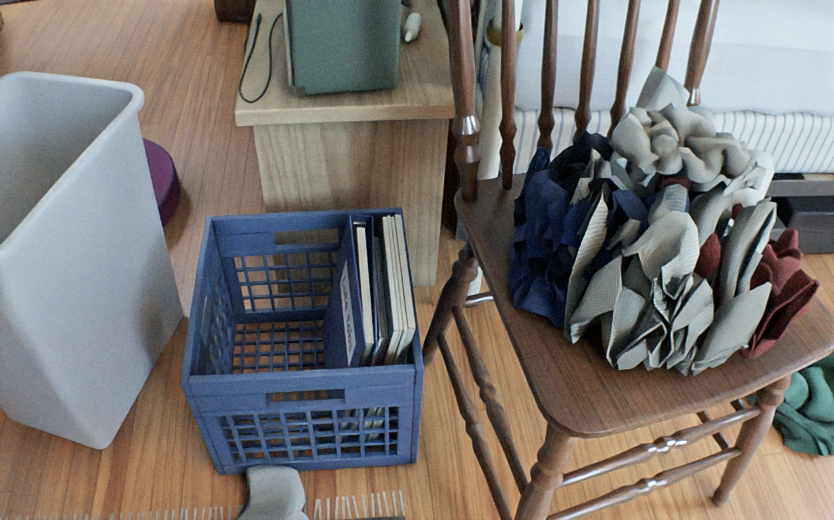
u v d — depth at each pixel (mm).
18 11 2224
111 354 1034
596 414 666
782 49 1031
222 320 1154
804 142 1187
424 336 1295
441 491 1075
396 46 980
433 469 1102
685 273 636
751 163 665
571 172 758
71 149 1067
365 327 936
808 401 1184
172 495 1035
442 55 1137
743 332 622
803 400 1151
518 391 1219
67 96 989
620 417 664
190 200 1529
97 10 2220
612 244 687
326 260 1296
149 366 1180
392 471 1095
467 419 1029
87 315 940
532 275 764
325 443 1121
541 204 736
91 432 1028
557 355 717
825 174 1269
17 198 1060
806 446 1141
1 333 833
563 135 1117
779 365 718
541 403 675
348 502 1051
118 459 1069
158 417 1133
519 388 1224
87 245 904
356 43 963
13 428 1088
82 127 1027
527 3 973
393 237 1039
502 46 783
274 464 1051
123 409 1108
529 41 981
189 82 1886
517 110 1090
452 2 725
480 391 951
